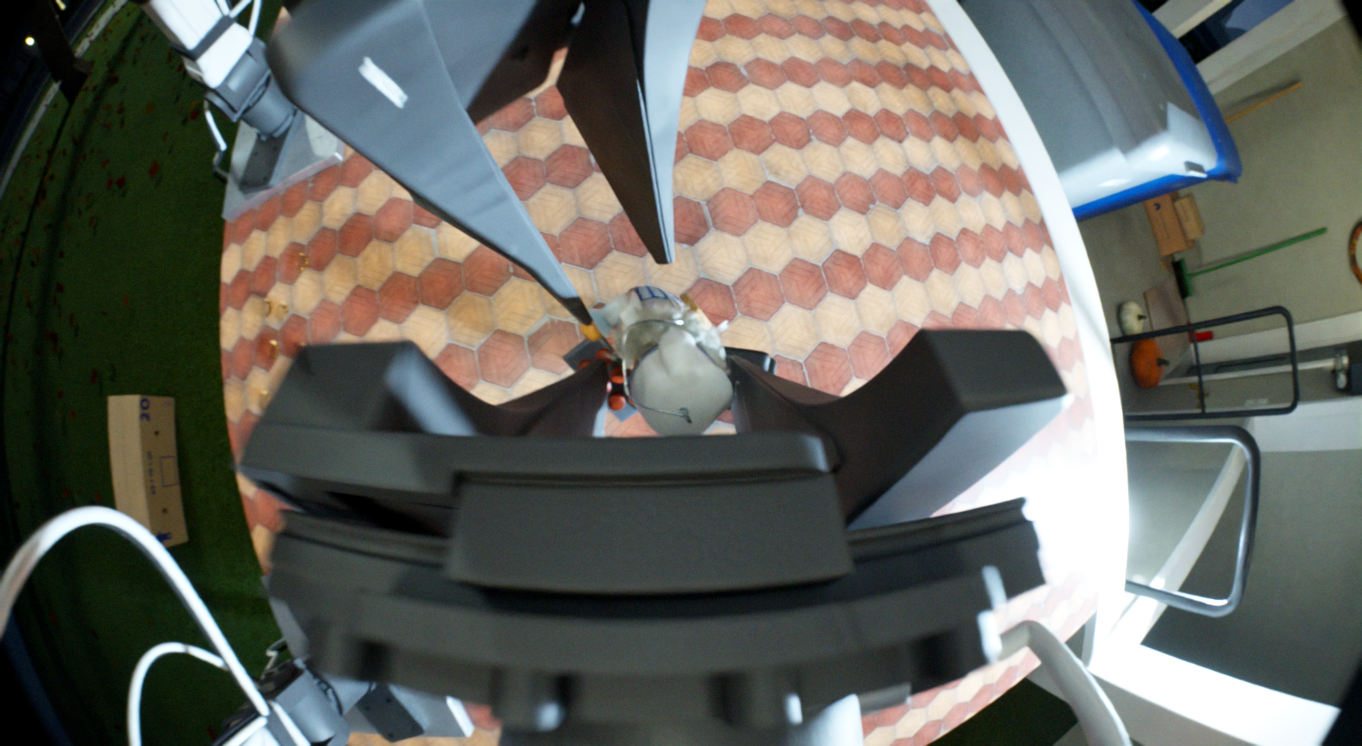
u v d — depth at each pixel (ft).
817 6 1.463
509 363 1.145
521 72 0.336
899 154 1.396
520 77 0.346
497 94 0.350
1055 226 1.579
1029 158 1.614
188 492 2.802
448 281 1.148
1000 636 0.187
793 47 1.405
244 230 1.055
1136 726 0.839
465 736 0.916
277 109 0.949
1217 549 2.434
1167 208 4.749
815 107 1.373
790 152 1.332
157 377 2.860
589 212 1.223
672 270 1.232
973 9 1.906
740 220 1.277
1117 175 1.719
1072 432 1.373
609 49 0.277
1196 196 4.353
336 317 1.086
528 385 1.145
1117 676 1.145
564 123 1.249
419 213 1.158
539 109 1.246
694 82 1.325
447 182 0.230
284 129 1.028
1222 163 1.353
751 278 1.258
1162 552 1.766
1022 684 3.808
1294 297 2.286
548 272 0.358
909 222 1.360
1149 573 1.697
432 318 1.130
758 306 1.250
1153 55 1.130
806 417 0.253
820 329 1.266
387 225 1.140
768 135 1.330
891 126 1.410
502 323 1.155
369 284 1.113
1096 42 1.171
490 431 0.188
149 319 2.896
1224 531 2.372
